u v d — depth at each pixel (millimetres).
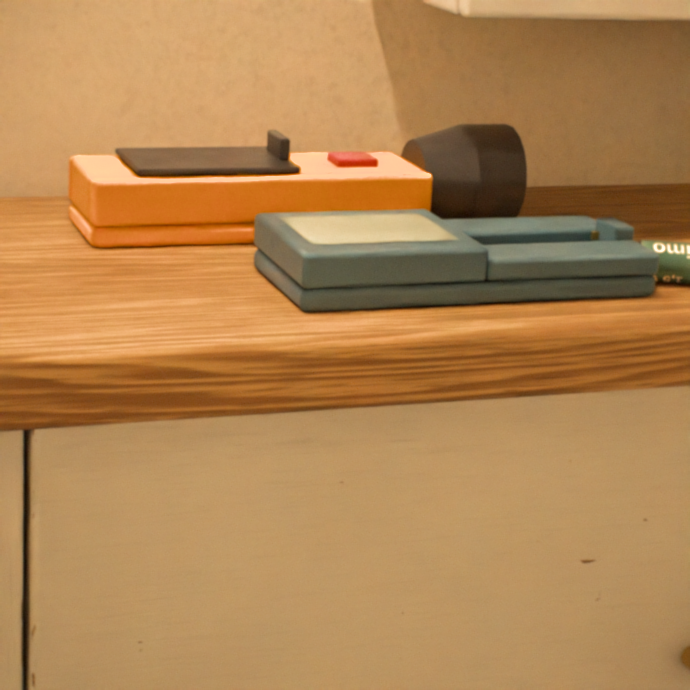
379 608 610
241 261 628
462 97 761
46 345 524
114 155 665
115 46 703
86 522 562
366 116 749
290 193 649
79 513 560
